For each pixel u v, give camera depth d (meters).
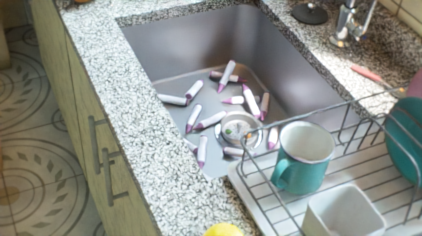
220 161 1.132
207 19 1.261
